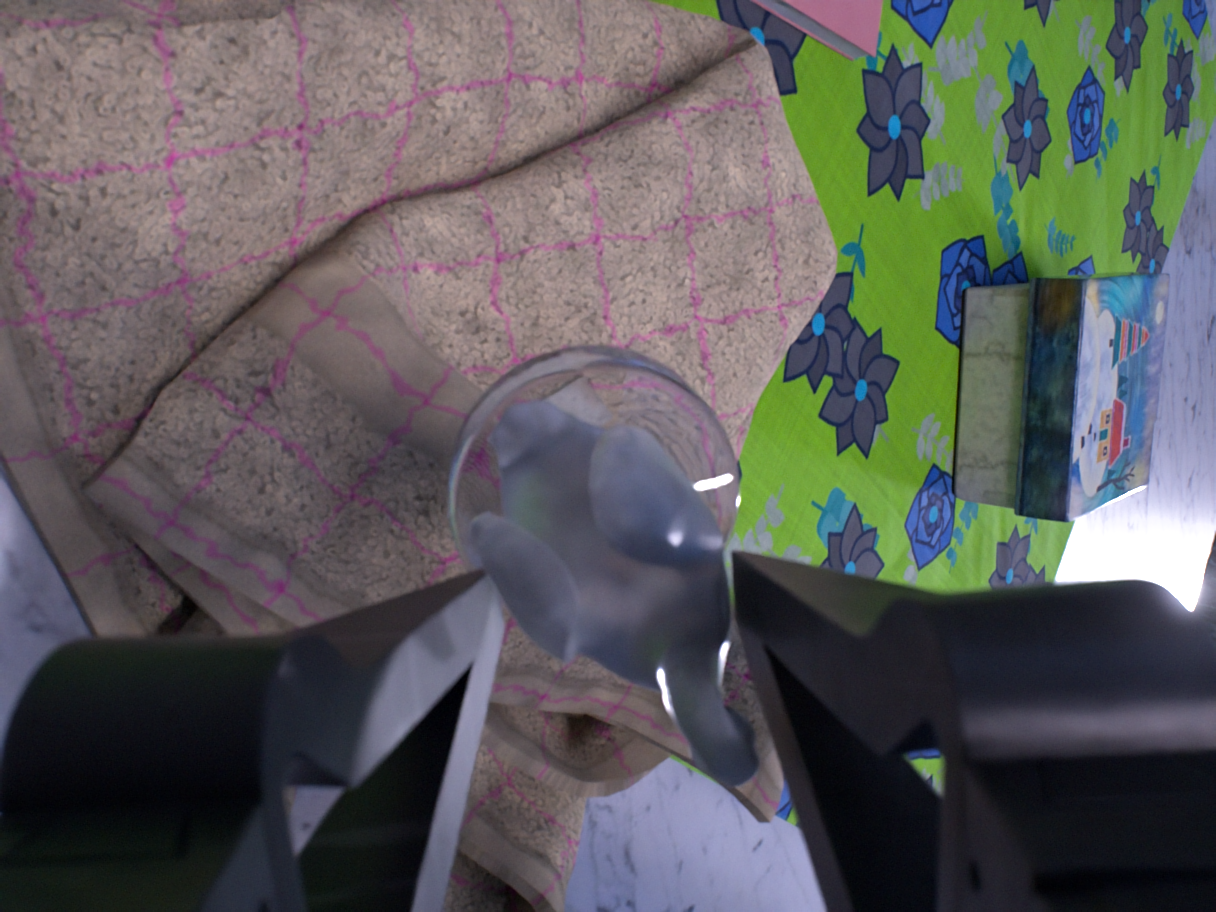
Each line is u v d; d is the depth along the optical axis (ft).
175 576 0.690
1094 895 0.196
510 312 0.784
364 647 0.336
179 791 0.241
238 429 0.672
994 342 1.480
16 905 0.210
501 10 0.737
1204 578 10.482
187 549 0.668
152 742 0.243
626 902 1.158
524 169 0.778
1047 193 1.661
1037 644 0.243
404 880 0.354
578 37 0.797
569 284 0.799
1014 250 1.606
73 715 0.247
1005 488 1.503
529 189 0.766
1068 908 0.193
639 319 0.831
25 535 0.668
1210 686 0.237
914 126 1.351
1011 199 1.575
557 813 0.911
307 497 0.694
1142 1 1.826
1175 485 2.359
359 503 0.701
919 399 1.460
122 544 0.698
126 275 0.630
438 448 0.691
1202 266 2.278
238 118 0.621
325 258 0.695
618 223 0.799
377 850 0.365
